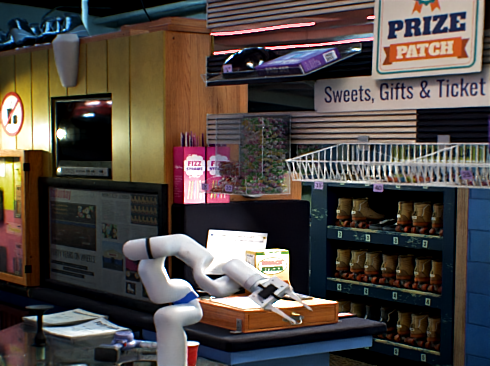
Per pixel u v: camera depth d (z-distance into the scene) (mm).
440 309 6220
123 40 4718
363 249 6309
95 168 5028
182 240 3461
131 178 4732
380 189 3408
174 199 4512
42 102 5417
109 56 4829
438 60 3447
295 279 4817
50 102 5343
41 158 5450
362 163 3785
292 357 4319
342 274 6366
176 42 4484
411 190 5773
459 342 5554
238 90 4676
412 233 5803
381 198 6569
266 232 4705
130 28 5039
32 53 5478
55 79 5283
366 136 3769
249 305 4203
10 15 11259
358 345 4332
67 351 4099
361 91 3769
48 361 4046
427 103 3548
